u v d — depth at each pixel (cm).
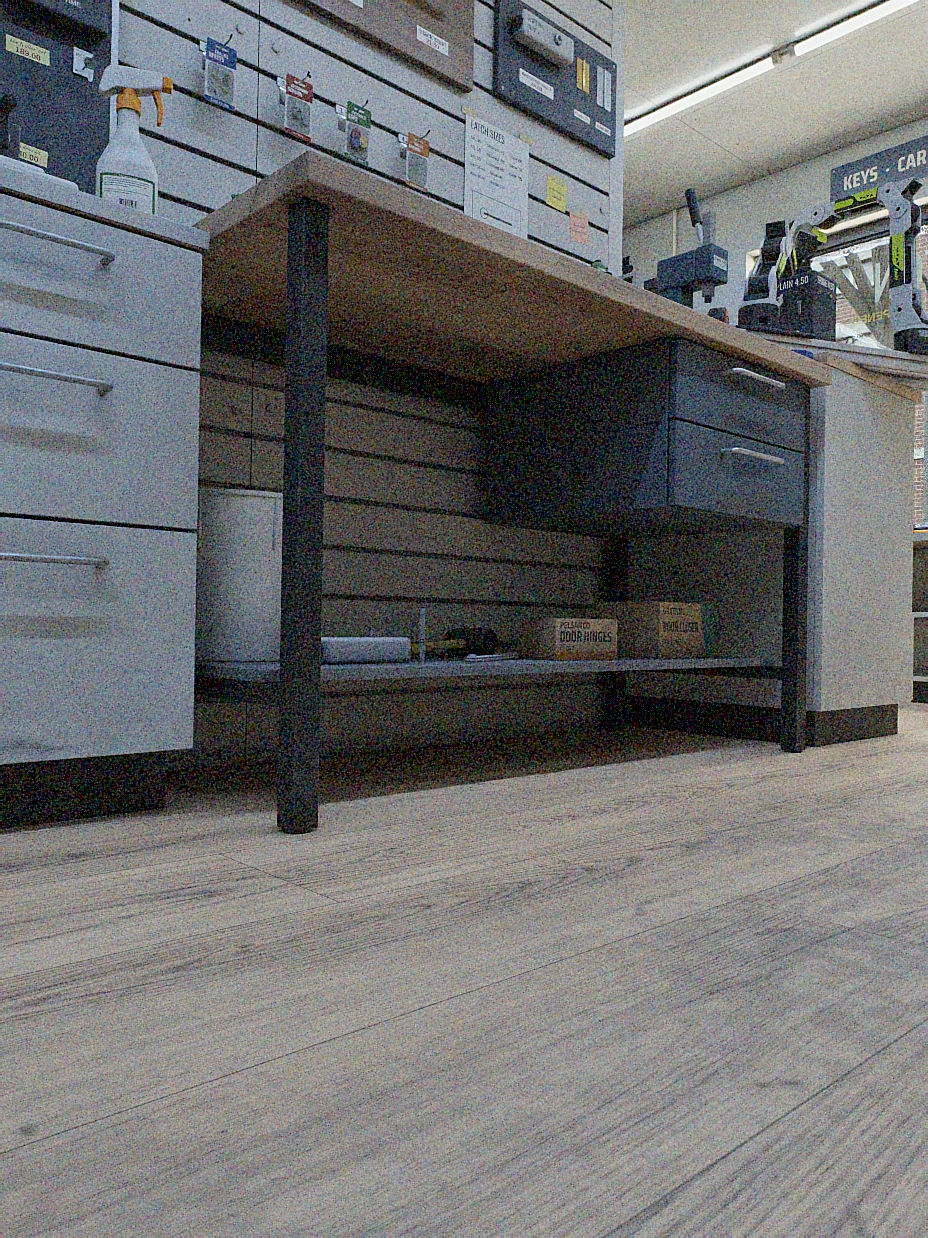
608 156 248.4
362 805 140.1
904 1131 51.4
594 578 247.1
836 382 220.7
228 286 153.4
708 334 175.5
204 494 146.9
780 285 248.6
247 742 178.2
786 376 202.2
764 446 195.1
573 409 192.4
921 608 390.9
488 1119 51.9
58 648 118.6
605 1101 54.1
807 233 263.4
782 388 193.3
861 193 249.6
